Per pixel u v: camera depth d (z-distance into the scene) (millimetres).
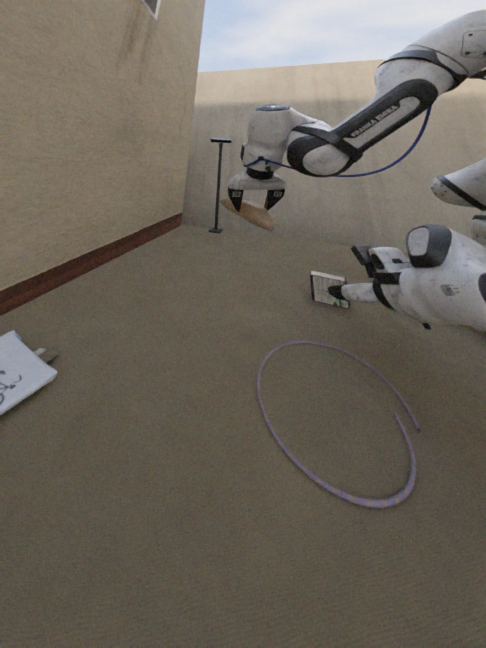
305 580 185
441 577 188
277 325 485
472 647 161
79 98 778
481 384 365
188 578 184
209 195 2794
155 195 1228
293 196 2571
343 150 340
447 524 217
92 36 845
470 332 485
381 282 418
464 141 2388
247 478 244
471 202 581
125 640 159
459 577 189
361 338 456
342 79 2956
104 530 206
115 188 932
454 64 325
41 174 644
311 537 206
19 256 583
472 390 354
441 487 243
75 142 756
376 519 219
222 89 3327
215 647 158
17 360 363
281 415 308
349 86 2900
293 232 2439
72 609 169
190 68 1806
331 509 224
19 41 602
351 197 2435
